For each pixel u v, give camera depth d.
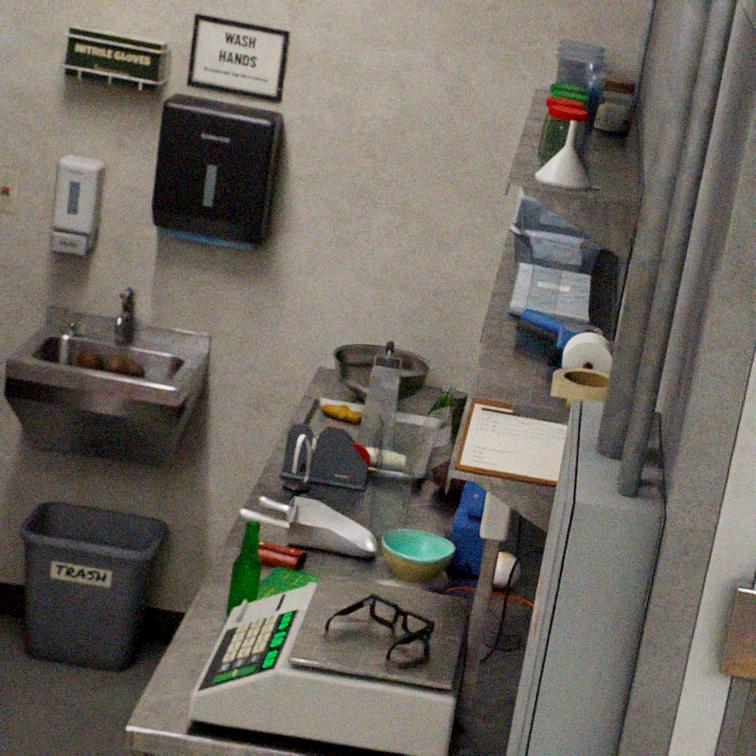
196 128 4.972
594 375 3.085
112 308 5.253
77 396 4.946
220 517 5.446
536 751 2.104
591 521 2.021
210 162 5.000
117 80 4.981
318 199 5.165
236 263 5.217
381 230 5.193
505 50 5.047
